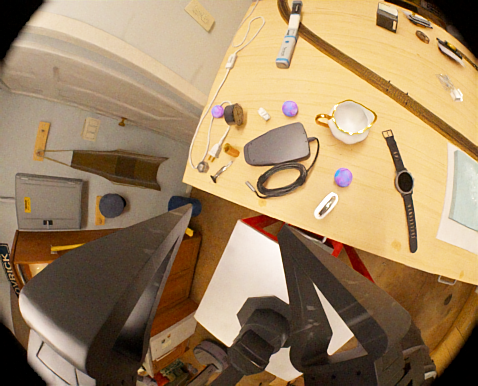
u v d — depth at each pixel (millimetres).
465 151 104
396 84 207
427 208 181
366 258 995
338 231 279
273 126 357
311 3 290
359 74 250
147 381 592
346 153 278
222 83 433
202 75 412
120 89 403
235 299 445
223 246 1640
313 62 308
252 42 397
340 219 279
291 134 308
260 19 388
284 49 316
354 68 253
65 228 700
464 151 107
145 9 176
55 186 599
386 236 228
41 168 519
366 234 251
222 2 318
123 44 191
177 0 215
